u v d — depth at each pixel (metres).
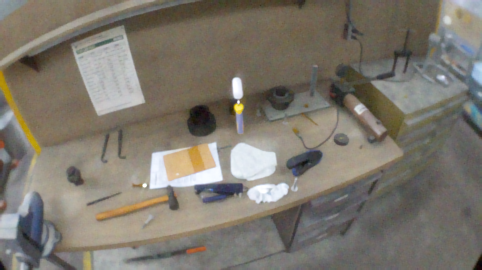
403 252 1.364
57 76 0.961
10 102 0.921
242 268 1.484
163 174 1.004
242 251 1.415
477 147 1.970
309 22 1.205
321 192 0.901
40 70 0.899
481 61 1.988
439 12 1.393
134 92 1.172
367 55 1.486
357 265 1.385
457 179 1.726
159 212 0.865
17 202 1.802
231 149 1.093
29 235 0.589
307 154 1.022
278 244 1.434
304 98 1.317
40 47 0.707
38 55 0.849
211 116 1.193
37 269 1.273
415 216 1.571
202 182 0.966
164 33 1.039
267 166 0.983
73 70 0.981
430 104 1.127
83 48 0.935
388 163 0.970
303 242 1.365
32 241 0.600
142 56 1.074
